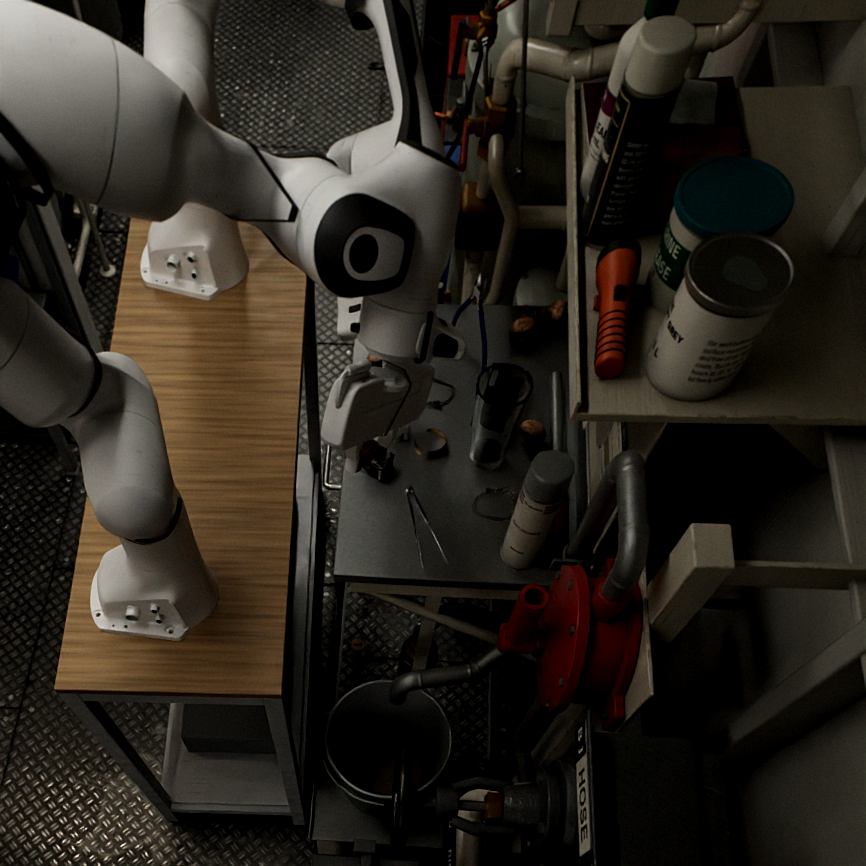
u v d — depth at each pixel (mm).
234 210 795
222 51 3100
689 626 1413
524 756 1383
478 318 1400
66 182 641
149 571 1111
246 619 1240
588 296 958
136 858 1968
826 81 1132
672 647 1482
